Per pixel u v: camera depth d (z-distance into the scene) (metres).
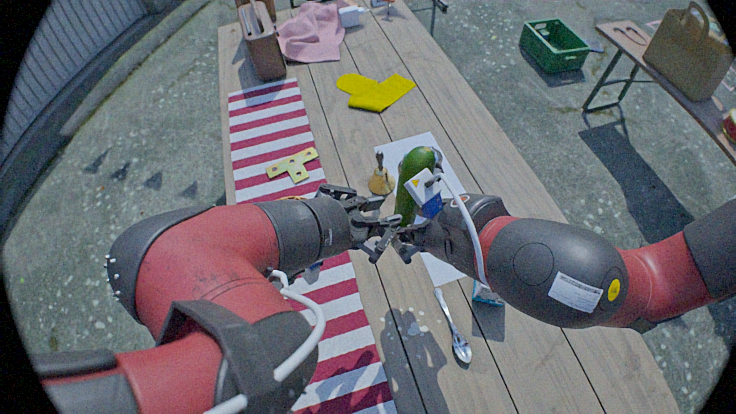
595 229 1.532
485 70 2.201
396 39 1.151
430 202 0.432
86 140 2.028
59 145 2.036
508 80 2.138
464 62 2.256
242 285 0.206
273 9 1.225
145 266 0.217
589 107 1.948
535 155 1.789
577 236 0.271
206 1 3.008
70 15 2.233
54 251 1.578
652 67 1.468
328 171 0.844
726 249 0.251
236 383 0.141
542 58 2.169
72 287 1.466
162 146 1.948
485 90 2.090
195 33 2.663
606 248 0.261
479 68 2.215
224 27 1.265
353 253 0.718
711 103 1.332
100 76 2.439
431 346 0.610
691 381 1.128
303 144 0.892
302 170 0.835
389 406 0.556
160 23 2.832
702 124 1.275
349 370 0.590
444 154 0.858
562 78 2.140
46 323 1.360
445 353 0.602
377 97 0.974
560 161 1.761
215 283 0.202
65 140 2.054
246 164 0.863
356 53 1.115
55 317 1.379
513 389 0.562
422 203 0.424
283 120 0.947
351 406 0.558
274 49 0.971
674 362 1.182
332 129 0.923
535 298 0.275
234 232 0.271
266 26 0.956
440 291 0.663
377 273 0.692
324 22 1.203
